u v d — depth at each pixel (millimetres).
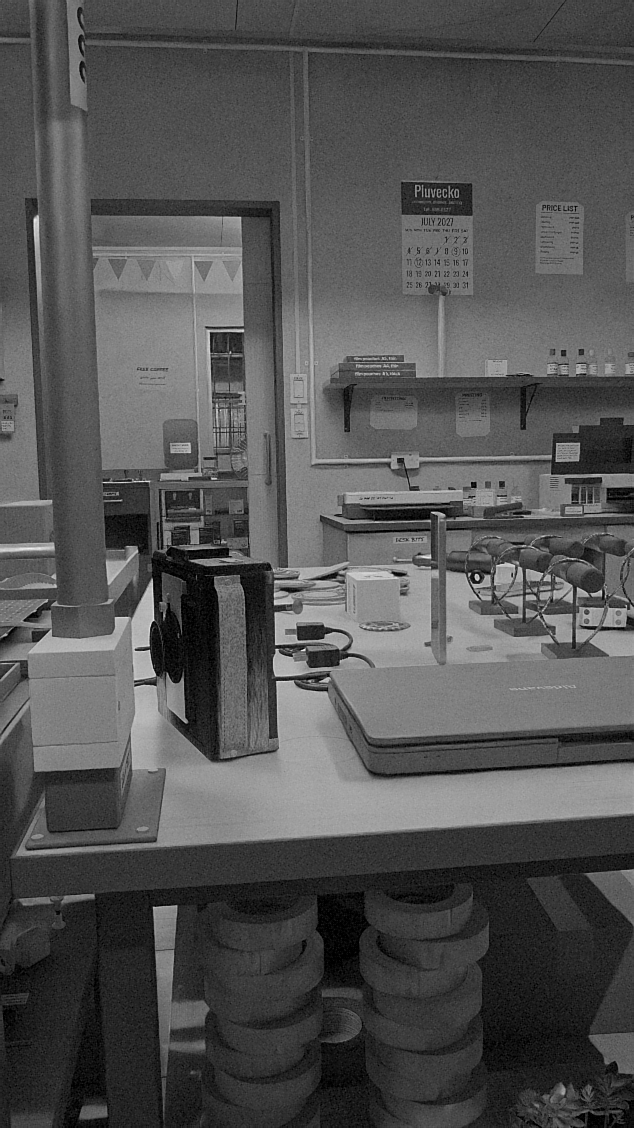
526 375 3658
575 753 657
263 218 3763
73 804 545
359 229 3685
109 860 529
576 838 564
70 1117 1116
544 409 3863
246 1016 936
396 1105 958
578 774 643
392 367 3539
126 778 599
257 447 3865
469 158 3708
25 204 3512
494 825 557
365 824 561
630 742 662
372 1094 999
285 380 3716
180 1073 1133
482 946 944
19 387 3590
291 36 3552
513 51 3682
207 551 730
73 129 537
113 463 7094
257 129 3593
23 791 682
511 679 802
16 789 658
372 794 613
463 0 3326
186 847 534
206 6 3335
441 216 3711
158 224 6308
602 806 582
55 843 533
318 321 3706
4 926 1063
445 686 781
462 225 3726
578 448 3640
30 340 3576
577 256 3806
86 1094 1408
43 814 577
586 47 3698
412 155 3678
